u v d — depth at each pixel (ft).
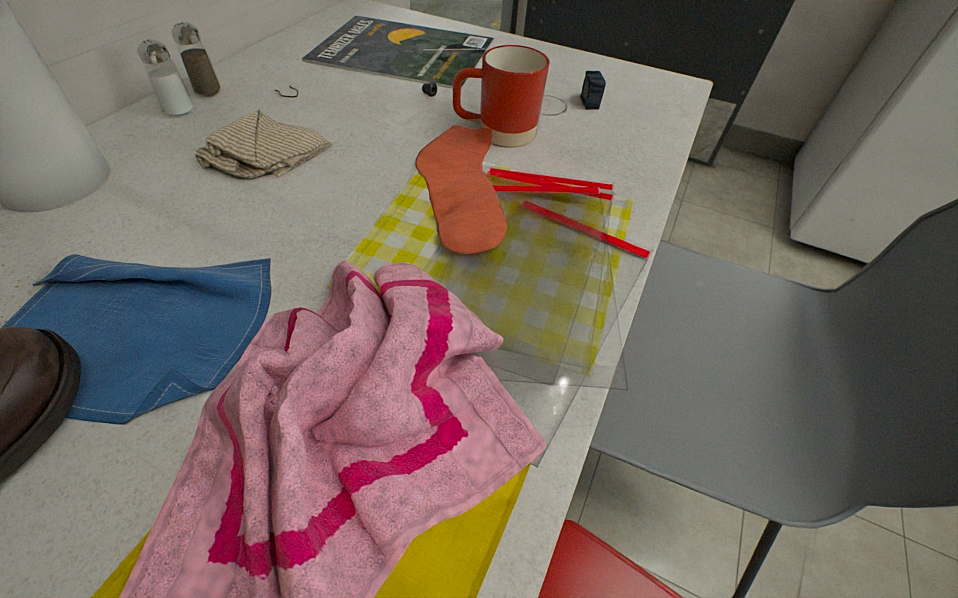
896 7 4.779
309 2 2.826
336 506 0.999
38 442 1.035
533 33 6.103
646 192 1.810
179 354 1.257
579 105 2.234
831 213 4.773
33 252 1.484
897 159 4.212
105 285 1.398
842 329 2.395
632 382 2.316
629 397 2.247
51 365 1.064
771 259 5.136
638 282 1.500
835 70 5.480
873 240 4.765
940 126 3.922
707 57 5.404
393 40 2.595
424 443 1.108
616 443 2.038
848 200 4.620
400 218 1.650
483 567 0.960
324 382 0.980
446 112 2.144
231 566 0.929
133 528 0.985
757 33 5.045
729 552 3.222
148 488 1.038
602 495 3.436
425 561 0.964
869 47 5.093
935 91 3.788
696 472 1.988
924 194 4.299
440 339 1.038
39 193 1.564
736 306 2.658
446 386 1.064
